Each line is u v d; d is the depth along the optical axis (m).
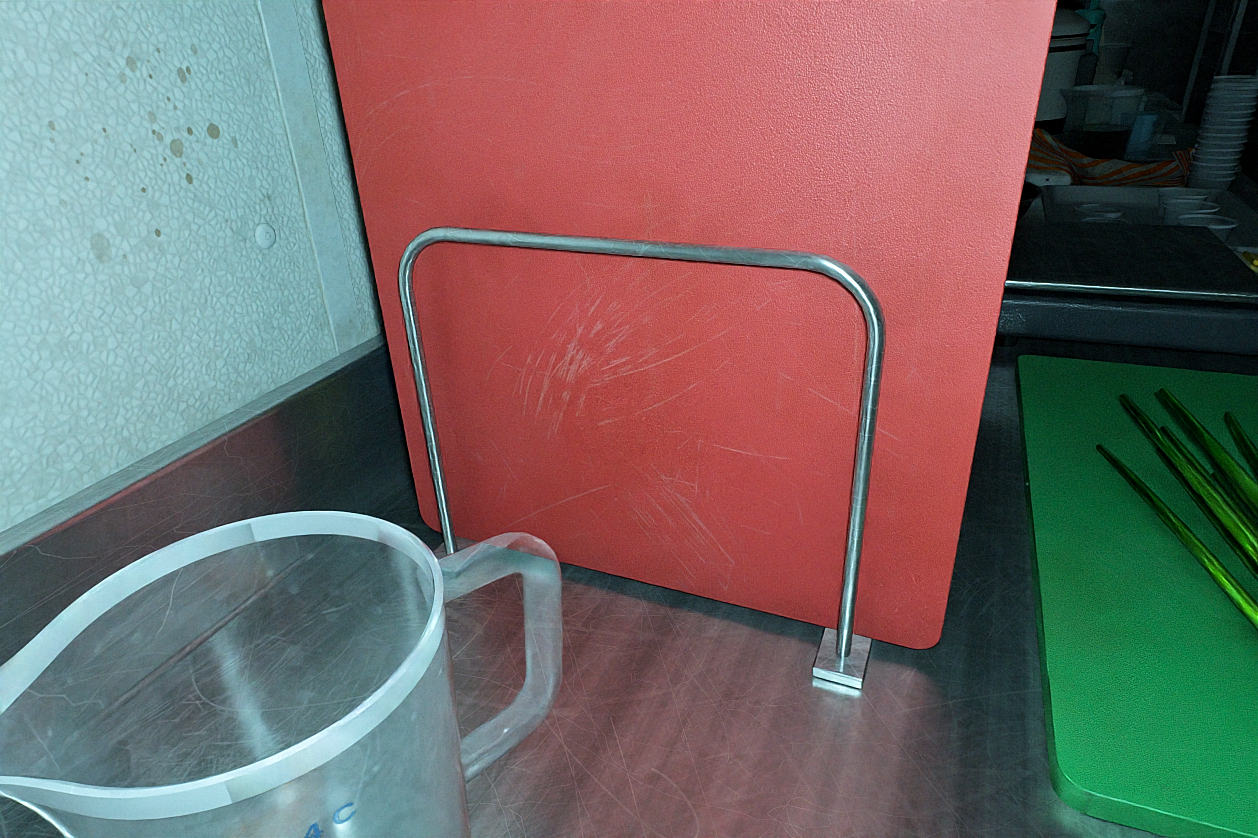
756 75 0.304
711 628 0.417
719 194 0.330
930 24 0.275
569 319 0.387
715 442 0.384
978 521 0.492
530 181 0.363
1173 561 0.431
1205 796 0.306
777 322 0.344
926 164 0.294
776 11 0.292
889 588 0.380
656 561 0.432
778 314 0.343
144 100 0.387
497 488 0.457
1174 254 0.745
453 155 0.374
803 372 0.349
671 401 0.384
